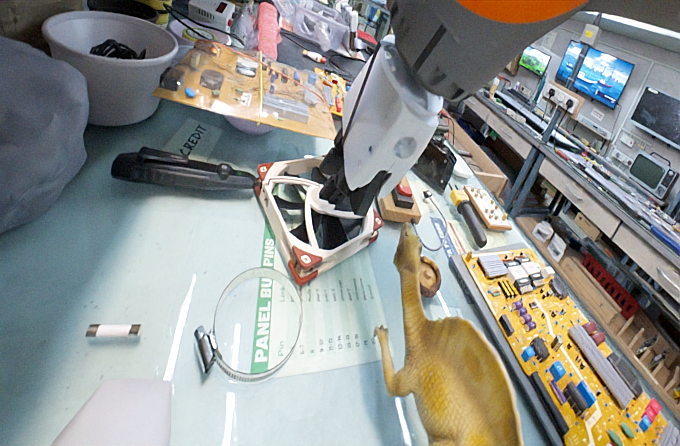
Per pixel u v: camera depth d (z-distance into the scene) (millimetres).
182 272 210
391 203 395
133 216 223
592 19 3426
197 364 167
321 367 205
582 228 2976
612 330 1229
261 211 308
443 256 395
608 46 3390
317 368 203
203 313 194
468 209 476
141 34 339
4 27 204
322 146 495
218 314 199
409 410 206
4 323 131
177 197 263
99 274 176
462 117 3221
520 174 1860
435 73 178
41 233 174
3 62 146
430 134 210
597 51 3395
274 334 208
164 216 239
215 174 276
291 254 262
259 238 277
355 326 248
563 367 271
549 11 138
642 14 172
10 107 142
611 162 3106
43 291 151
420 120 198
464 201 487
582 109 3569
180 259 217
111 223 208
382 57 207
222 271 229
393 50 224
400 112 196
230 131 396
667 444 237
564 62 3813
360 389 204
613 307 1286
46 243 171
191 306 194
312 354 210
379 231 380
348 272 297
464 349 144
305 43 950
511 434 115
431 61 169
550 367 271
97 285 170
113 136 276
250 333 200
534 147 1803
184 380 157
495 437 120
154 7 441
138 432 103
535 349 282
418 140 207
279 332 212
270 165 330
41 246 168
